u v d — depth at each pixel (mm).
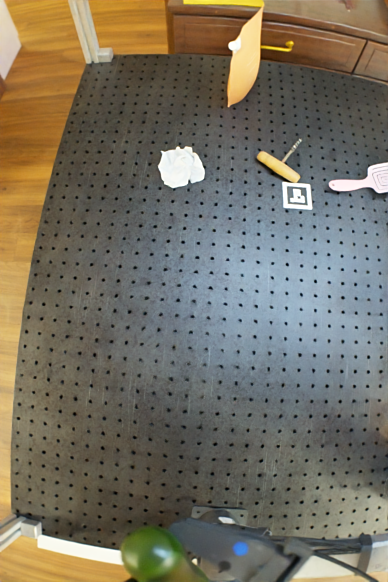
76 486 553
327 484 556
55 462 562
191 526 232
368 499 546
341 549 374
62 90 1730
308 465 565
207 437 578
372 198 689
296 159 701
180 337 617
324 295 636
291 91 746
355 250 656
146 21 1872
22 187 1586
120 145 705
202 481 560
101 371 602
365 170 699
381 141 719
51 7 1946
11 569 1163
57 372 600
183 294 634
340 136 718
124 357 614
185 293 635
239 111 728
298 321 625
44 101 1713
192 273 643
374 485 553
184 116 723
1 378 1381
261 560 210
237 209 672
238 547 218
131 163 694
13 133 1665
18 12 1951
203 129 715
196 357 609
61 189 681
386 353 611
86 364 604
